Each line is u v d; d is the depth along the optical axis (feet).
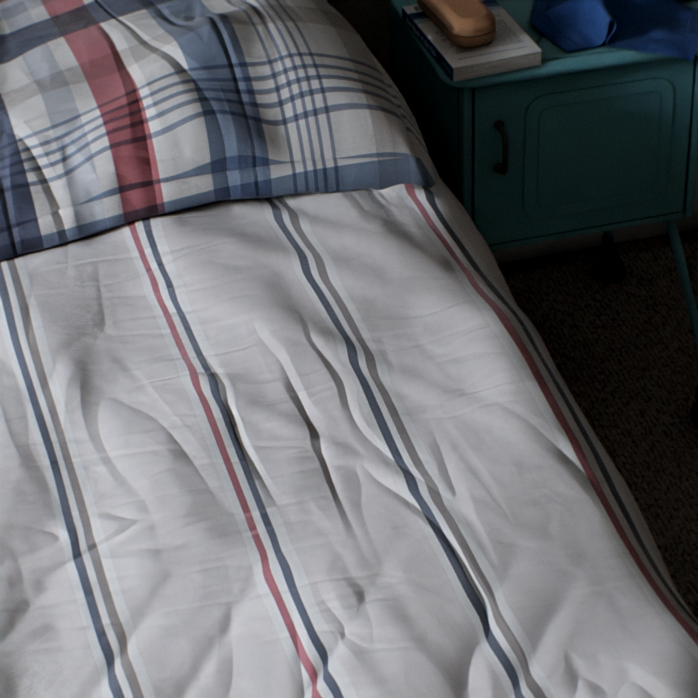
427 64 8.801
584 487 6.252
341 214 7.554
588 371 10.003
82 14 7.881
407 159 7.726
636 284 10.624
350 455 6.398
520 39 8.217
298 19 7.684
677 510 9.105
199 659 5.670
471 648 5.654
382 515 6.146
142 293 7.167
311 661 5.626
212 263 7.234
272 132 7.548
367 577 5.887
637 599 5.837
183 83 7.419
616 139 8.651
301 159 7.605
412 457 6.383
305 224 7.479
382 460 6.380
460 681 5.553
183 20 7.702
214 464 6.338
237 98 7.488
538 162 8.614
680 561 8.819
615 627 5.725
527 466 6.310
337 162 7.647
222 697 5.535
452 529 6.070
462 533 6.054
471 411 6.553
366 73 7.677
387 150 7.686
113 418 6.537
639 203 8.919
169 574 5.936
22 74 7.603
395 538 6.044
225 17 7.587
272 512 6.161
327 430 6.509
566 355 10.120
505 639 5.680
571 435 6.450
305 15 7.727
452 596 5.818
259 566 5.966
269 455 6.401
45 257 7.351
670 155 8.800
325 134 7.603
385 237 7.352
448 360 6.774
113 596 5.869
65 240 7.397
